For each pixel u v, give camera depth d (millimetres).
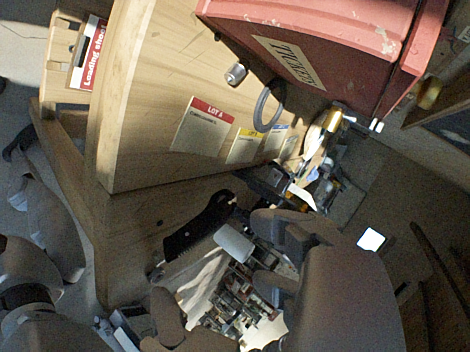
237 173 323
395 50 74
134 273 250
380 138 2822
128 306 1799
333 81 170
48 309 209
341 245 87
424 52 66
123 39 125
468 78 293
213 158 263
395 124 1340
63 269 326
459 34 215
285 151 486
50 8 476
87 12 401
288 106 368
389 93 114
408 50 70
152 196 208
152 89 145
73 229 410
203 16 131
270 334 5344
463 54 272
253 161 370
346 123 1039
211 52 169
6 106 524
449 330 1673
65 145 412
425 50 65
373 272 62
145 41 119
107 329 1510
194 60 160
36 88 589
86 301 1388
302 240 106
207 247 413
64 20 382
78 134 573
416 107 754
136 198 191
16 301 180
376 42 78
